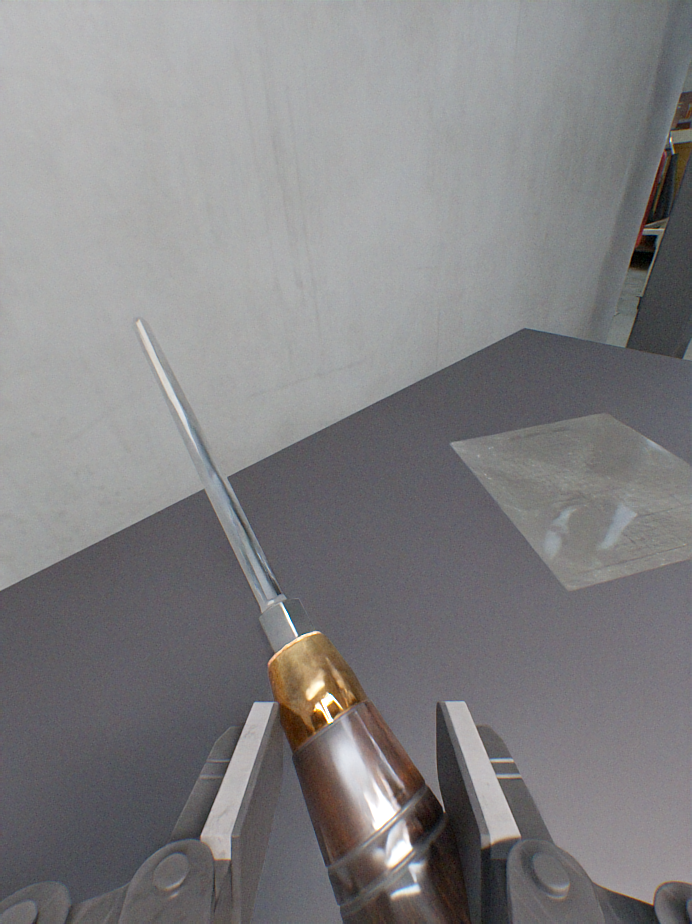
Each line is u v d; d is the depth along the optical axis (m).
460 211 0.918
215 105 0.538
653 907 0.055
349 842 0.079
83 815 0.274
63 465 0.596
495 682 0.325
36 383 0.534
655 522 0.454
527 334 0.983
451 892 0.074
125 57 0.464
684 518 0.456
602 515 0.469
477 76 0.797
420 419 0.681
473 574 0.413
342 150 0.678
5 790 0.289
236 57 0.532
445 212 0.889
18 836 0.267
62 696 0.341
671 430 0.601
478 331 1.163
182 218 0.567
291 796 0.274
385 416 0.698
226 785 0.075
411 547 0.449
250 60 0.543
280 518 0.504
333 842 0.081
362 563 0.436
